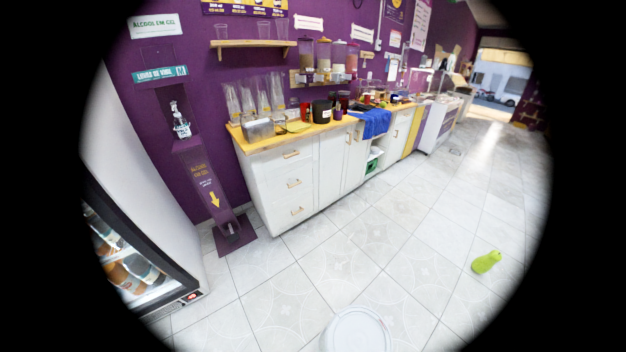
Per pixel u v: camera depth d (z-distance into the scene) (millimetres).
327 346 547
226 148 1198
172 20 667
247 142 818
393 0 1505
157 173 894
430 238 1240
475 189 1731
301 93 1395
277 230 1188
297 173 1053
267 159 869
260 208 1160
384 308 845
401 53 2027
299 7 1034
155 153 897
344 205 1609
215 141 1123
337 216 1492
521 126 4028
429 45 2428
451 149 2662
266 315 823
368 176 1844
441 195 1680
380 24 1568
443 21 2406
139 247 499
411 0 1679
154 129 843
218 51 843
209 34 810
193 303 832
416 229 1330
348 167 1413
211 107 1009
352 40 1454
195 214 1249
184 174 1071
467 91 4053
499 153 2547
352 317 659
